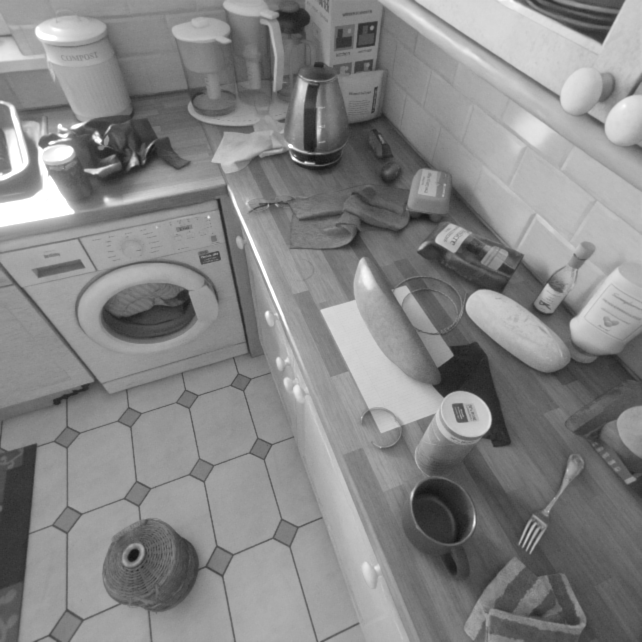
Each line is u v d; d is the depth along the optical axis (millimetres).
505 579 580
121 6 1277
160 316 1582
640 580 609
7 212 1074
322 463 1073
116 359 1602
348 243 1017
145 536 1181
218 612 1321
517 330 807
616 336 744
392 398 773
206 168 1216
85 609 1324
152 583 1127
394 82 1311
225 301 1575
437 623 571
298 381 1043
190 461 1602
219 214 1267
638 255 743
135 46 1359
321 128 1113
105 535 1446
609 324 738
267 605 1333
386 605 770
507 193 987
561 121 450
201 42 1205
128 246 1212
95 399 1754
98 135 1236
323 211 1089
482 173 1047
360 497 666
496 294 864
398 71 1273
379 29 1293
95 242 1190
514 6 486
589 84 392
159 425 1688
